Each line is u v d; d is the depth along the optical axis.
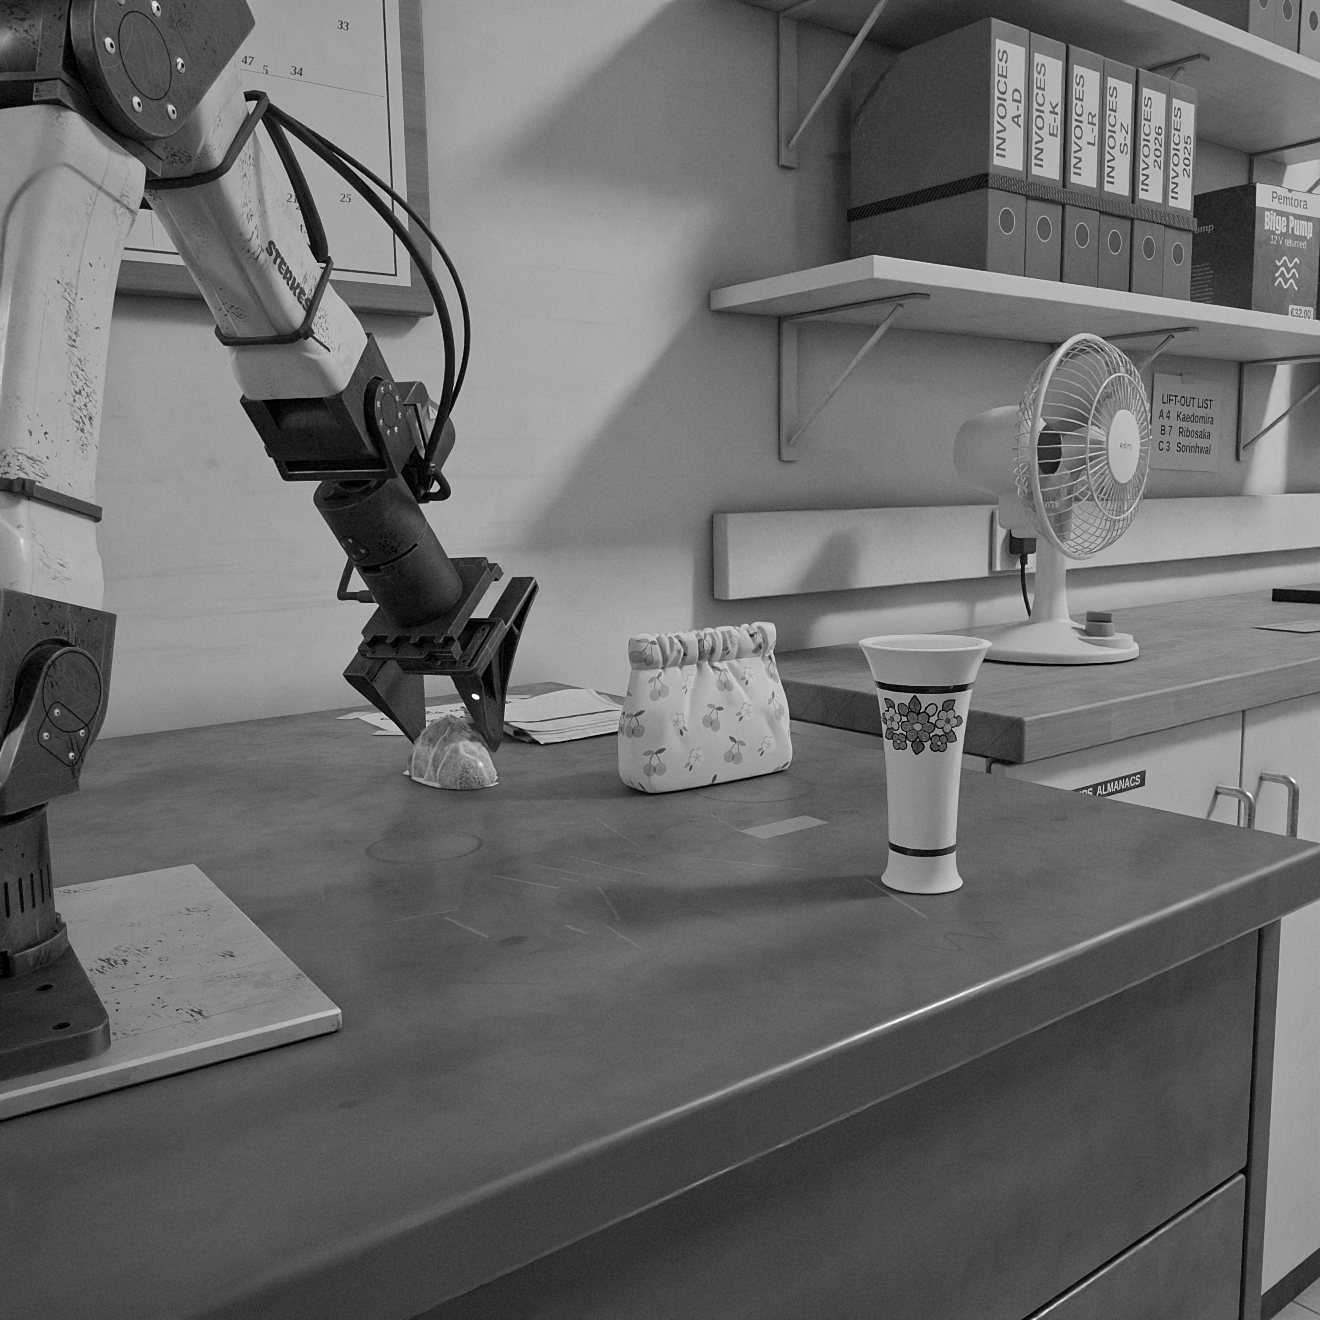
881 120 1.396
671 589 1.384
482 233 1.198
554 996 0.478
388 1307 0.332
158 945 0.515
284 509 1.105
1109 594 1.915
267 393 0.693
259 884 0.624
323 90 1.067
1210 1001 0.636
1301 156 2.056
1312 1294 1.647
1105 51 1.538
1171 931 0.566
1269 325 1.644
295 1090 0.406
